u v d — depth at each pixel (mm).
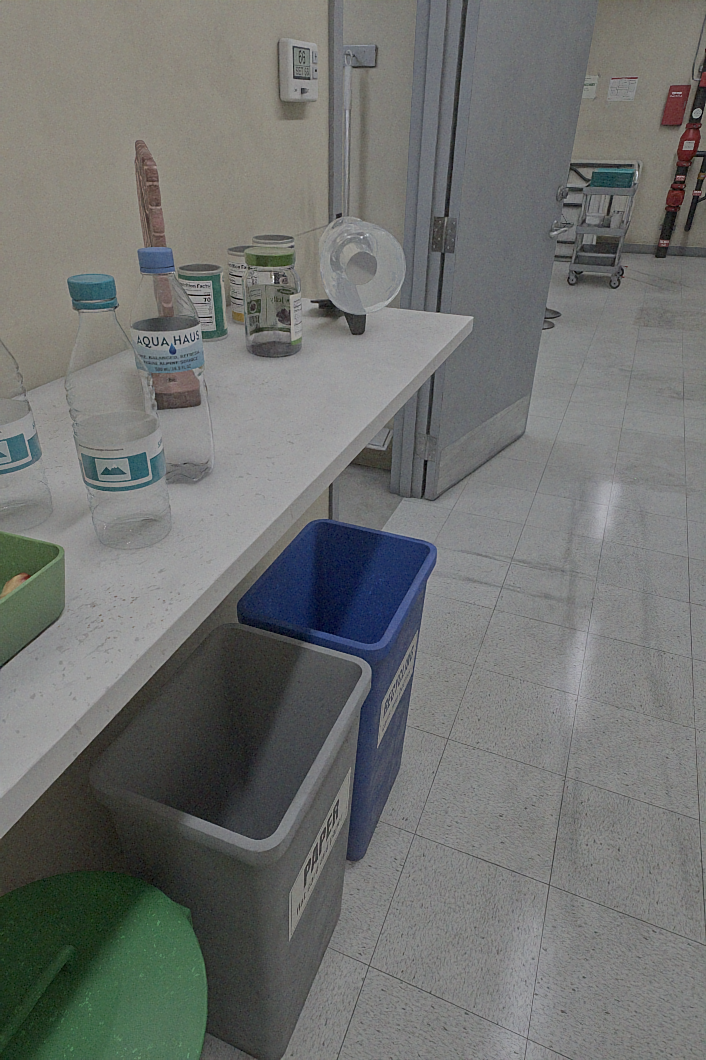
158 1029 768
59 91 831
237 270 1109
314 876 1131
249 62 1176
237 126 1179
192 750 1195
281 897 971
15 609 436
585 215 6870
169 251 579
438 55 2198
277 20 1230
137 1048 750
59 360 911
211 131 1116
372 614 1606
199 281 1017
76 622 483
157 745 1087
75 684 431
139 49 937
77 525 594
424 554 1474
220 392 877
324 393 879
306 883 1090
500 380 3132
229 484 663
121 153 942
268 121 1266
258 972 1057
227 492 649
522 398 3417
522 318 3103
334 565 1584
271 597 1387
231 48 1123
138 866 1032
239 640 1231
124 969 811
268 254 937
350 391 887
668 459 3373
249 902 953
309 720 1254
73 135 862
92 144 892
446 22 2161
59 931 846
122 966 813
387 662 1284
